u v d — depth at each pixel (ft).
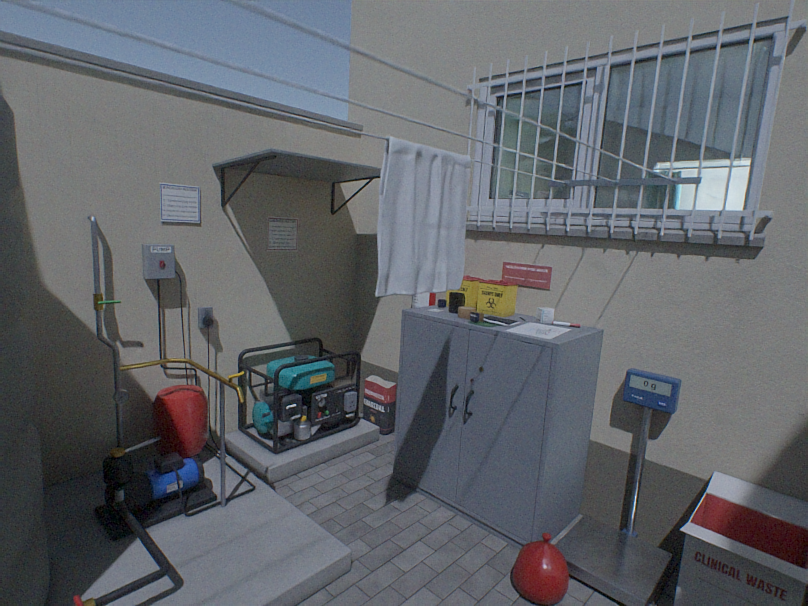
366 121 10.929
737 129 6.057
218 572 5.891
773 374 6.139
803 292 5.867
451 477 7.890
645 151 6.813
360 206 11.311
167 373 8.663
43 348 7.231
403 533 7.352
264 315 9.957
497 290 8.161
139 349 8.246
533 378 6.690
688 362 6.801
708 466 6.737
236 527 6.763
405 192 4.870
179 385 8.378
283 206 9.890
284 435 9.732
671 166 6.603
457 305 8.205
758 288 6.172
